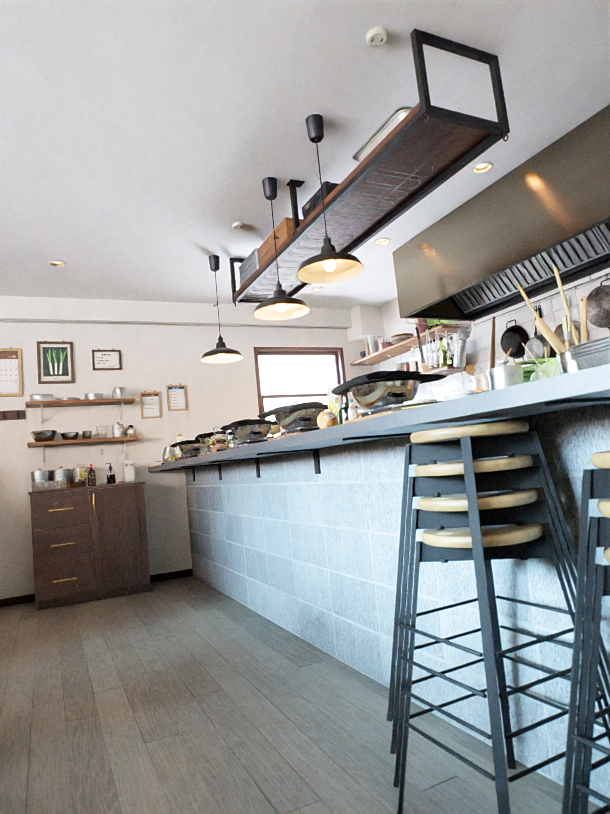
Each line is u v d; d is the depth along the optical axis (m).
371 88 2.384
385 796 1.414
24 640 3.235
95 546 4.225
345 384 1.789
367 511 2.191
